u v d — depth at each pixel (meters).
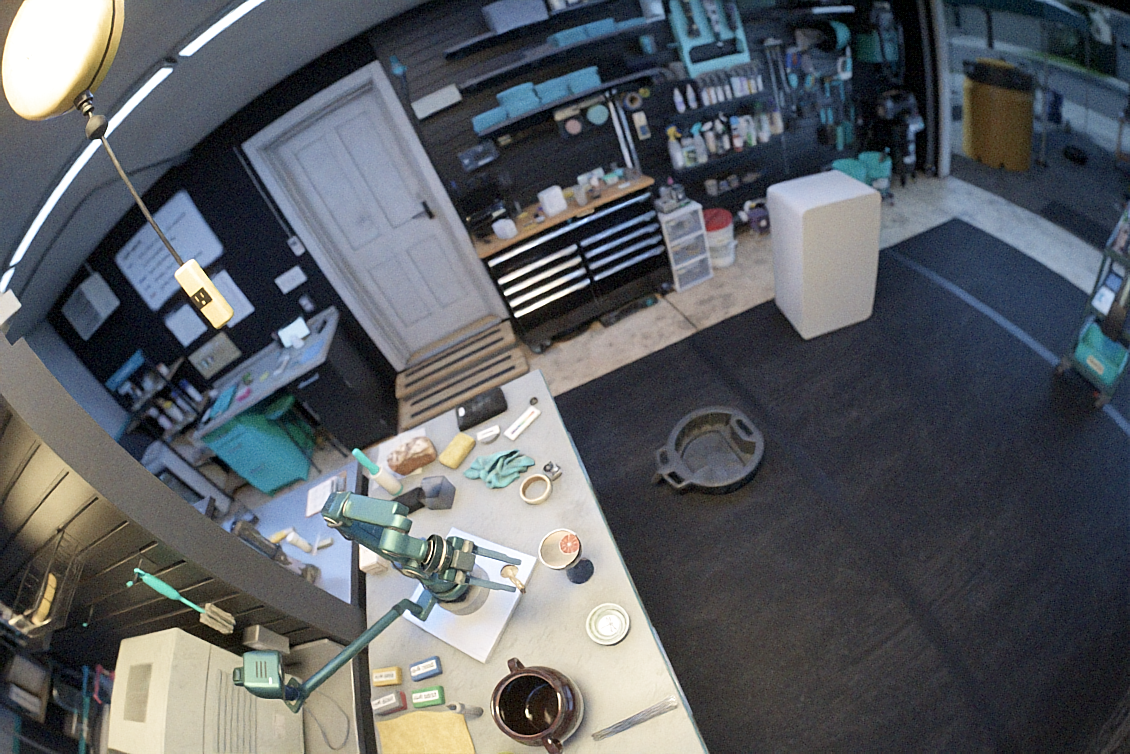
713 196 3.143
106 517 0.480
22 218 0.652
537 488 1.185
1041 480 1.106
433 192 2.615
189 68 0.909
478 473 1.273
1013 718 0.571
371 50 1.957
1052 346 1.446
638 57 2.368
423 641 0.930
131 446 2.610
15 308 0.450
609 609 0.851
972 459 1.382
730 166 3.016
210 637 0.794
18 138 0.362
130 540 0.527
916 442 1.590
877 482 1.561
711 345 2.578
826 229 1.832
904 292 2.250
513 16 1.813
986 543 1.113
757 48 2.459
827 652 1.176
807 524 1.583
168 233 2.106
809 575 1.425
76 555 0.510
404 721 0.764
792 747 0.969
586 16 2.131
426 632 0.948
